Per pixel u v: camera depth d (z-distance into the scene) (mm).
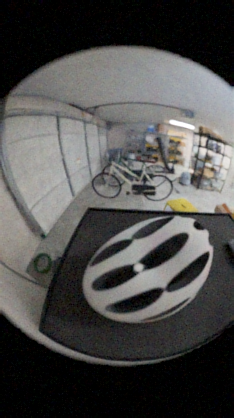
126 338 57
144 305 66
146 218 324
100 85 753
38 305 159
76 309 106
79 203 2070
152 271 88
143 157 5007
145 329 74
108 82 686
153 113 2429
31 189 1022
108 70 356
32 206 1069
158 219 153
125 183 2821
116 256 107
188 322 61
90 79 516
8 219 642
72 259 207
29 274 717
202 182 2588
